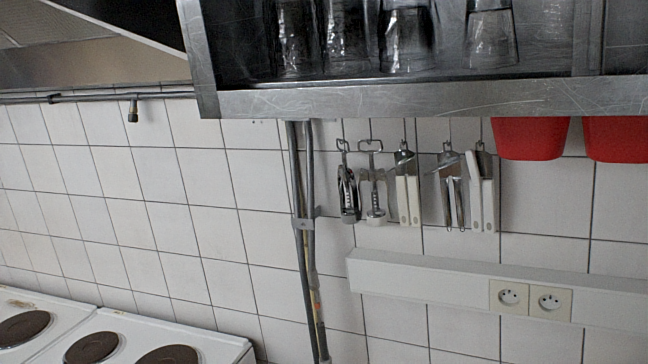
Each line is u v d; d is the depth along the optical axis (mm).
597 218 925
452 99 596
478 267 1034
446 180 967
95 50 1131
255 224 1289
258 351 1463
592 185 909
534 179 948
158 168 1365
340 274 1230
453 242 1068
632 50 520
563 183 928
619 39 521
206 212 1348
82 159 1486
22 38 1193
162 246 1475
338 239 1194
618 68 531
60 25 1104
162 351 1390
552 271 989
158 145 1333
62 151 1512
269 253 1304
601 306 929
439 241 1081
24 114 1525
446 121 980
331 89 658
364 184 1109
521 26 859
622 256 931
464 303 1051
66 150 1502
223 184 1286
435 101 605
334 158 1118
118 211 1503
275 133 1160
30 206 1689
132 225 1499
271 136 1168
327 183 1150
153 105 1289
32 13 1091
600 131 738
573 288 939
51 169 1567
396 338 1228
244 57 844
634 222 901
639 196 882
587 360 1036
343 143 1038
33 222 1717
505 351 1111
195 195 1342
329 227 1192
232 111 739
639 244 911
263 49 893
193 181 1327
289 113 698
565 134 777
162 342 1458
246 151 1215
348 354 1315
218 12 779
